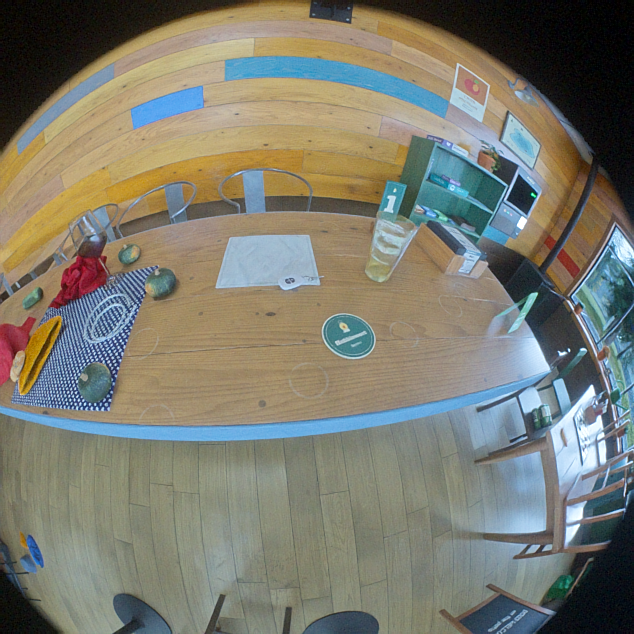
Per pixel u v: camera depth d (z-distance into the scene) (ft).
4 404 0.707
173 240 1.764
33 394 0.841
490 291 1.733
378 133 3.369
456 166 3.727
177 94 1.796
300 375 1.109
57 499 2.518
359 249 1.760
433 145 2.773
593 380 3.241
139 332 1.190
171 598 2.095
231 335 1.209
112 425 0.882
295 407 1.023
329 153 4.019
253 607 2.301
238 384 1.063
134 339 1.161
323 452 4.100
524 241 5.576
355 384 1.100
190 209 4.961
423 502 3.540
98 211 2.374
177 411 0.967
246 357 1.143
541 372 1.239
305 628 2.035
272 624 2.073
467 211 5.113
